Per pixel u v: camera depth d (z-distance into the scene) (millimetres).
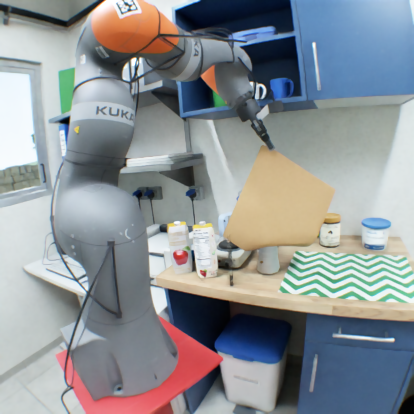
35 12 1415
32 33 1485
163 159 1270
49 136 1717
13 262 1472
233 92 772
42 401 1203
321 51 811
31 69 1574
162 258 1162
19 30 1392
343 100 877
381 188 1076
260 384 1098
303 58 855
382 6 675
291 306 747
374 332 679
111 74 506
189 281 923
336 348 746
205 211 1526
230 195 1433
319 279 831
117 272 443
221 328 1486
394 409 681
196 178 1506
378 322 669
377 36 712
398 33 677
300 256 1026
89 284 459
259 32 956
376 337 643
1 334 1336
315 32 802
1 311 1361
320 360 781
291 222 828
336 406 786
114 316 470
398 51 693
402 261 844
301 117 1177
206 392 1317
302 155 1215
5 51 1334
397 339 648
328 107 1079
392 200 1062
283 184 845
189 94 1151
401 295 652
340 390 767
